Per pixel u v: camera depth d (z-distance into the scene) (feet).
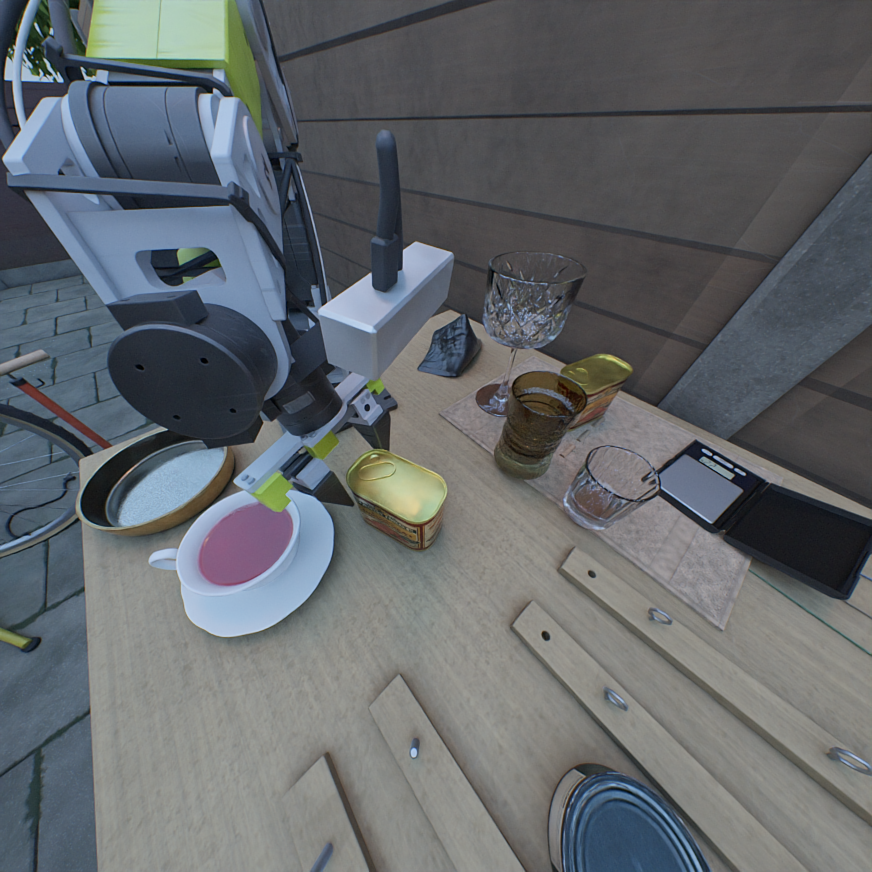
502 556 0.999
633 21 1.027
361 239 2.940
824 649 0.818
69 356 6.982
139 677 0.787
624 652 0.816
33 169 0.346
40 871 2.158
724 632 0.847
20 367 3.302
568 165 1.370
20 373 6.517
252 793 0.649
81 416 5.534
